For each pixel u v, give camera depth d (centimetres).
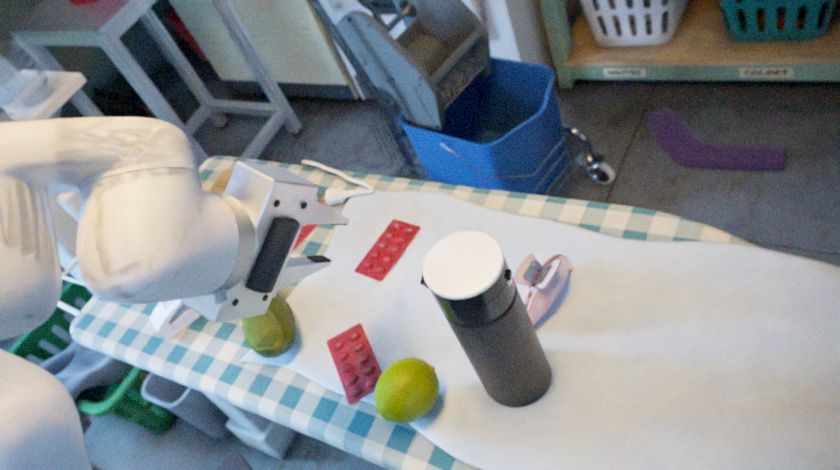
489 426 70.2
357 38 175.2
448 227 90.0
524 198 88.6
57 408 58.3
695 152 195.6
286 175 56.5
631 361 69.5
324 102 281.8
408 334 81.1
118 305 104.2
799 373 63.6
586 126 218.1
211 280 47.5
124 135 44.0
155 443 198.0
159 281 43.1
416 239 90.6
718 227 178.1
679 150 198.1
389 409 70.2
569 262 79.6
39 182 42.8
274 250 54.8
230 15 237.0
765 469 59.7
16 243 40.1
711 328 68.9
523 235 84.6
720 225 178.3
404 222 93.3
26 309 40.6
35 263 40.8
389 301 85.2
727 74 202.6
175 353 93.2
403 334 81.3
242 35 242.4
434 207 93.3
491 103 204.1
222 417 184.7
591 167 194.8
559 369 71.5
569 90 232.1
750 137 193.1
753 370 65.1
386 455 72.5
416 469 70.4
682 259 74.8
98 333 101.7
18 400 57.6
